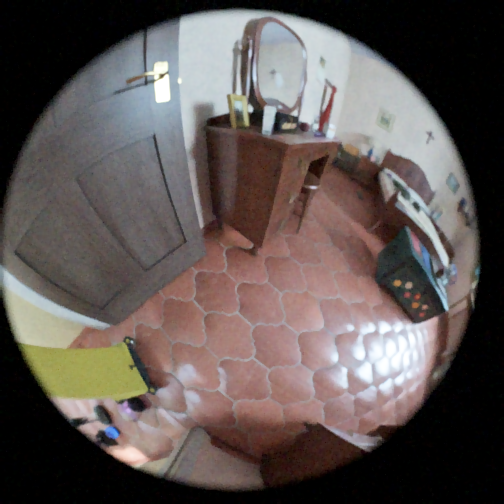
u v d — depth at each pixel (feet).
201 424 1.266
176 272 2.905
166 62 0.403
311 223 4.185
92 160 0.688
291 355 2.192
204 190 2.791
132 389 1.105
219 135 1.722
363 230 4.276
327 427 0.775
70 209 0.732
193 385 1.790
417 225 2.273
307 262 3.383
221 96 1.471
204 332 2.430
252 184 1.987
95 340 1.840
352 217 4.640
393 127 2.927
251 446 0.937
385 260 3.008
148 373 1.773
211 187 2.753
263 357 2.188
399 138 3.075
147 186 1.421
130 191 1.282
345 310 2.662
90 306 1.437
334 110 4.332
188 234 2.495
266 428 1.244
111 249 1.432
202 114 1.566
